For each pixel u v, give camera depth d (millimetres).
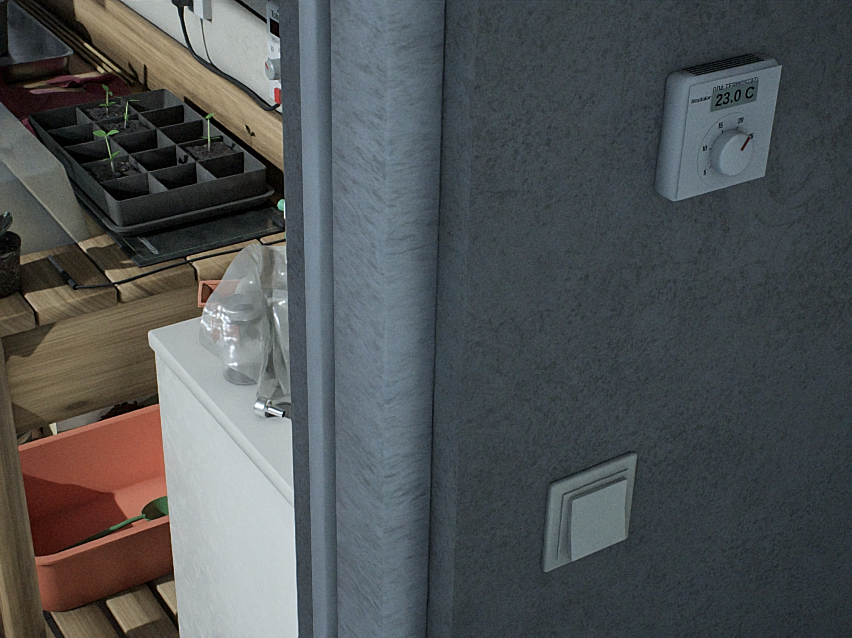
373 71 835
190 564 1991
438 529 1012
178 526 1993
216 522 1843
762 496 1186
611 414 1027
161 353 1841
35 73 2554
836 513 1265
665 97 905
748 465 1154
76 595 2275
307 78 956
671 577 1165
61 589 2249
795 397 1148
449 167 870
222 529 1829
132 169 2102
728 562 1202
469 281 890
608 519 1056
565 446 1015
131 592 2331
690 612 1205
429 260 905
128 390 2007
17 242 1864
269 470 1614
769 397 1127
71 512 2506
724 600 1226
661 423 1065
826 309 1117
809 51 970
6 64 2514
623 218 942
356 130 872
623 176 925
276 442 1652
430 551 1032
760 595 1256
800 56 968
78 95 2493
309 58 946
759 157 953
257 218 2079
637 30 874
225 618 1916
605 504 1047
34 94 2493
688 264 1000
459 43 825
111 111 2292
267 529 1684
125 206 1993
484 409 950
